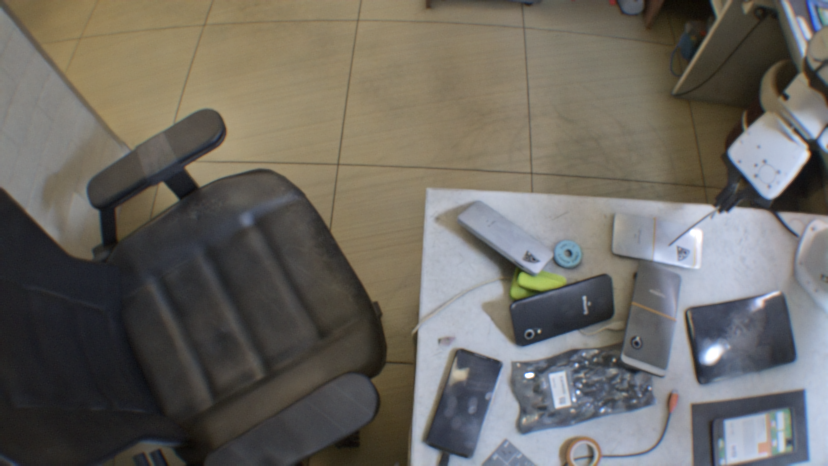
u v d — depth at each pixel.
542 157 1.742
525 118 1.791
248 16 1.971
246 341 1.071
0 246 0.724
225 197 1.125
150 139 1.010
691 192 1.697
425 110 1.805
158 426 0.878
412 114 1.801
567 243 0.842
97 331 0.945
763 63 1.548
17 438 0.543
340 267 1.117
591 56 1.879
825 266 0.769
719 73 1.645
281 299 1.089
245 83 1.860
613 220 0.864
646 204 0.872
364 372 1.021
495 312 0.818
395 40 1.907
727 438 0.732
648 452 0.741
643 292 0.797
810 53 0.532
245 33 1.940
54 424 0.635
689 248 0.835
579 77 1.847
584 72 1.855
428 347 0.803
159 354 1.054
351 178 1.727
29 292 0.786
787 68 1.430
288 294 1.096
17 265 0.760
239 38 1.933
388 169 1.735
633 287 0.826
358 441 1.438
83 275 0.934
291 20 1.955
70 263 0.900
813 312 0.801
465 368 0.782
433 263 0.845
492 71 1.856
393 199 1.700
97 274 0.981
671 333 0.769
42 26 2.032
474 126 1.782
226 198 1.125
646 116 1.794
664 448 0.742
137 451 1.450
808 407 0.747
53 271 0.850
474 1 1.969
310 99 1.830
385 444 1.462
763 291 0.818
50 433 0.606
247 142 1.779
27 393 0.645
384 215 1.683
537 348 0.799
